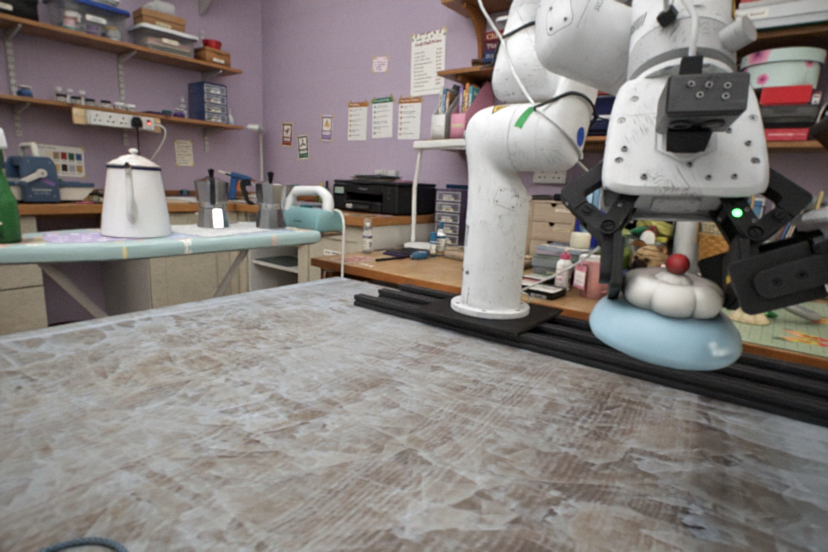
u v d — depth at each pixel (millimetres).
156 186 1118
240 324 723
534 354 653
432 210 2371
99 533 298
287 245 1328
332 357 608
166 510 320
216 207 1312
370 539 303
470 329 722
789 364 601
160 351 601
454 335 719
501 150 683
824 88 1528
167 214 1157
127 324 699
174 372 540
